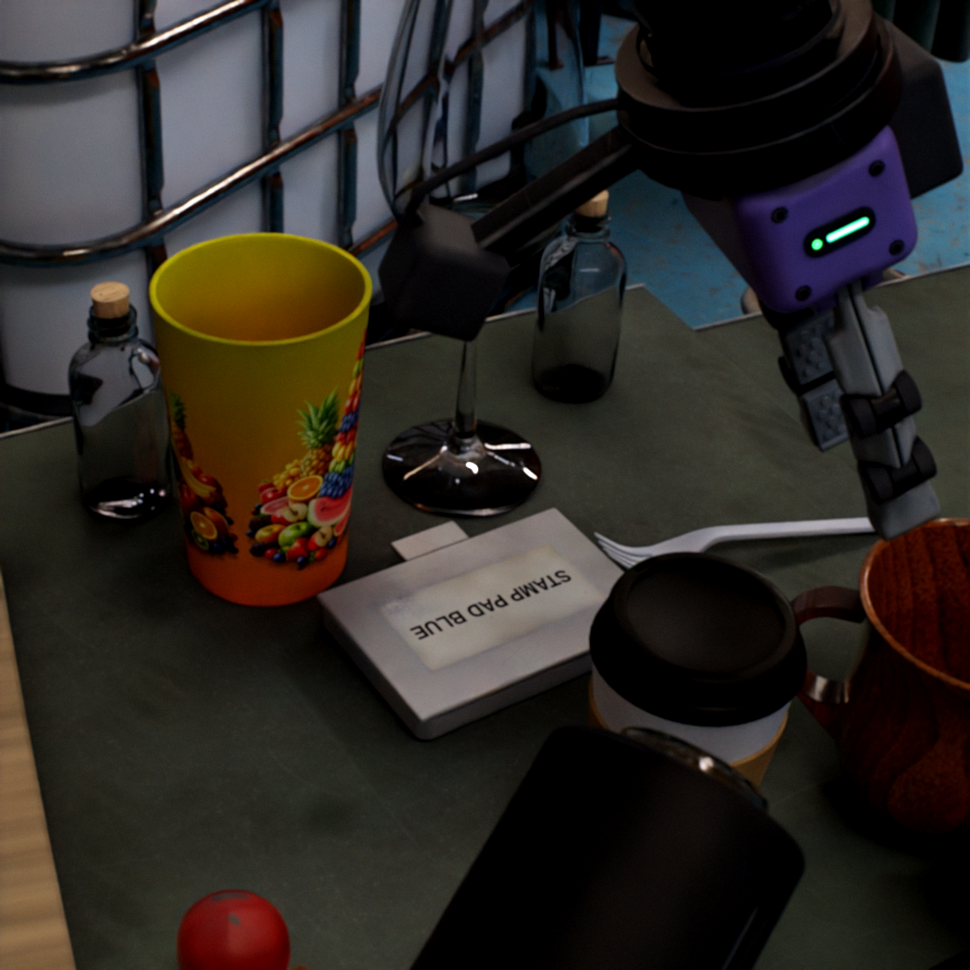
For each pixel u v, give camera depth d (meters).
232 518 0.602
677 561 0.497
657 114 0.364
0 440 0.709
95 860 0.524
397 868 0.531
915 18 2.791
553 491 0.702
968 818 0.520
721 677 0.459
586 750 0.280
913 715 0.505
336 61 1.978
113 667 0.599
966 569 0.555
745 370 0.808
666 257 2.849
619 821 0.269
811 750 0.585
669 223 2.955
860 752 0.532
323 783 0.560
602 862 0.266
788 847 0.276
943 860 0.544
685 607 0.484
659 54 0.365
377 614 0.608
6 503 0.673
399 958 0.501
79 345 1.787
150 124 1.671
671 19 0.350
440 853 0.537
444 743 0.579
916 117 0.381
